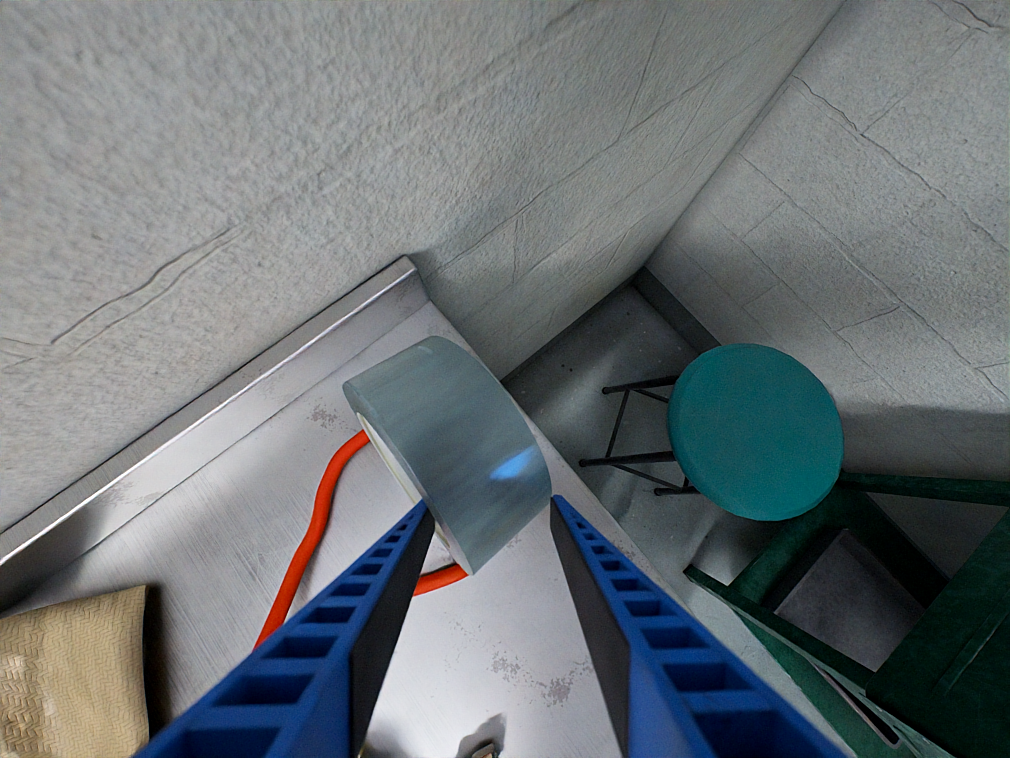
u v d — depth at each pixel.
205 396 0.254
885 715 0.529
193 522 0.291
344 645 0.066
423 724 0.265
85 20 0.102
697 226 0.937
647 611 0.082
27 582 0.263
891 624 0.919
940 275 0.610
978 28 0.434
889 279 0.673
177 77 0.124
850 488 0.965
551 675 0.274
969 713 0.458
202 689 0.266
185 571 0.283
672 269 1.112
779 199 0.736
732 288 0.975
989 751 0.423
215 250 0.181
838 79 0.557
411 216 0.258
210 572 0.283
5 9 0.093
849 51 0.529
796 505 0.579
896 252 0.638
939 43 0.463
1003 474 0.731
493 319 0.576
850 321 0.780
